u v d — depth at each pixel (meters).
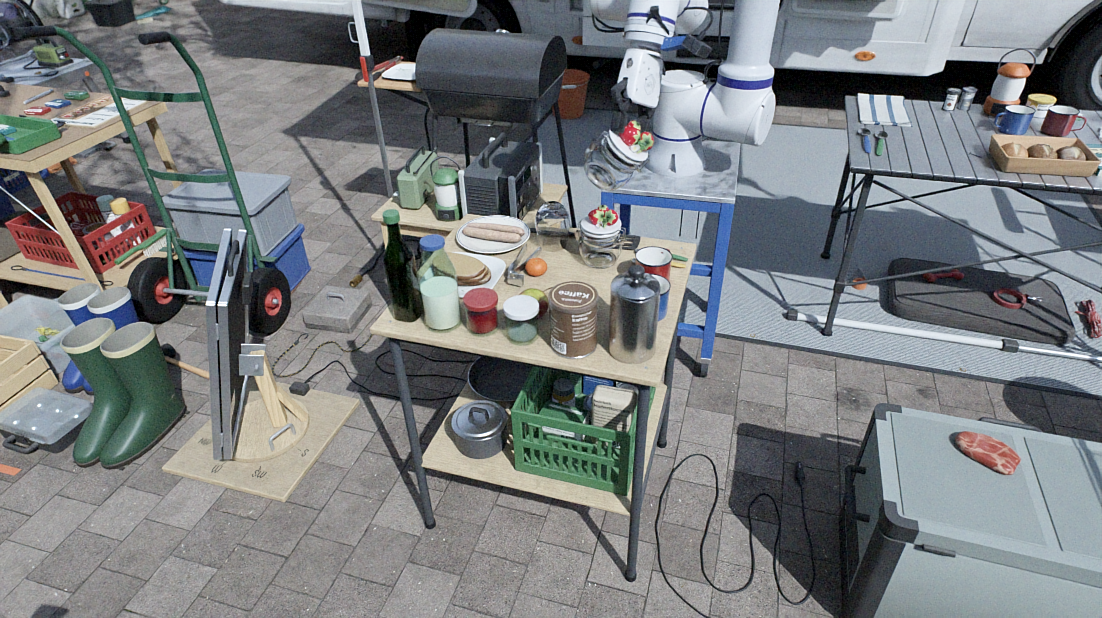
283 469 2.154
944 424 1.699
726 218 2.109
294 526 2.022
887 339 2.643
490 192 2.317
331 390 2.489
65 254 2.825
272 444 2.172
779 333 2.687
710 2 4.343
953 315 2.662
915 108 2.635
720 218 2.114
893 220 3.374
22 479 2.198
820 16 4.052
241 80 5.369
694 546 1.934
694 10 1.469
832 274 3.008
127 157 4.212
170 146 4.340
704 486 2.102
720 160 2.292
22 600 1.864
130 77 5.467
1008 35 4.028
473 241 1.845
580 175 3.874
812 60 4.259
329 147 4.281
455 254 1.725
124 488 2.156
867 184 2.298
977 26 4.038
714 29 4.331
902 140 2.400
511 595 1.828
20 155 2.346
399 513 2.048
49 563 1.951
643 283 1.360
